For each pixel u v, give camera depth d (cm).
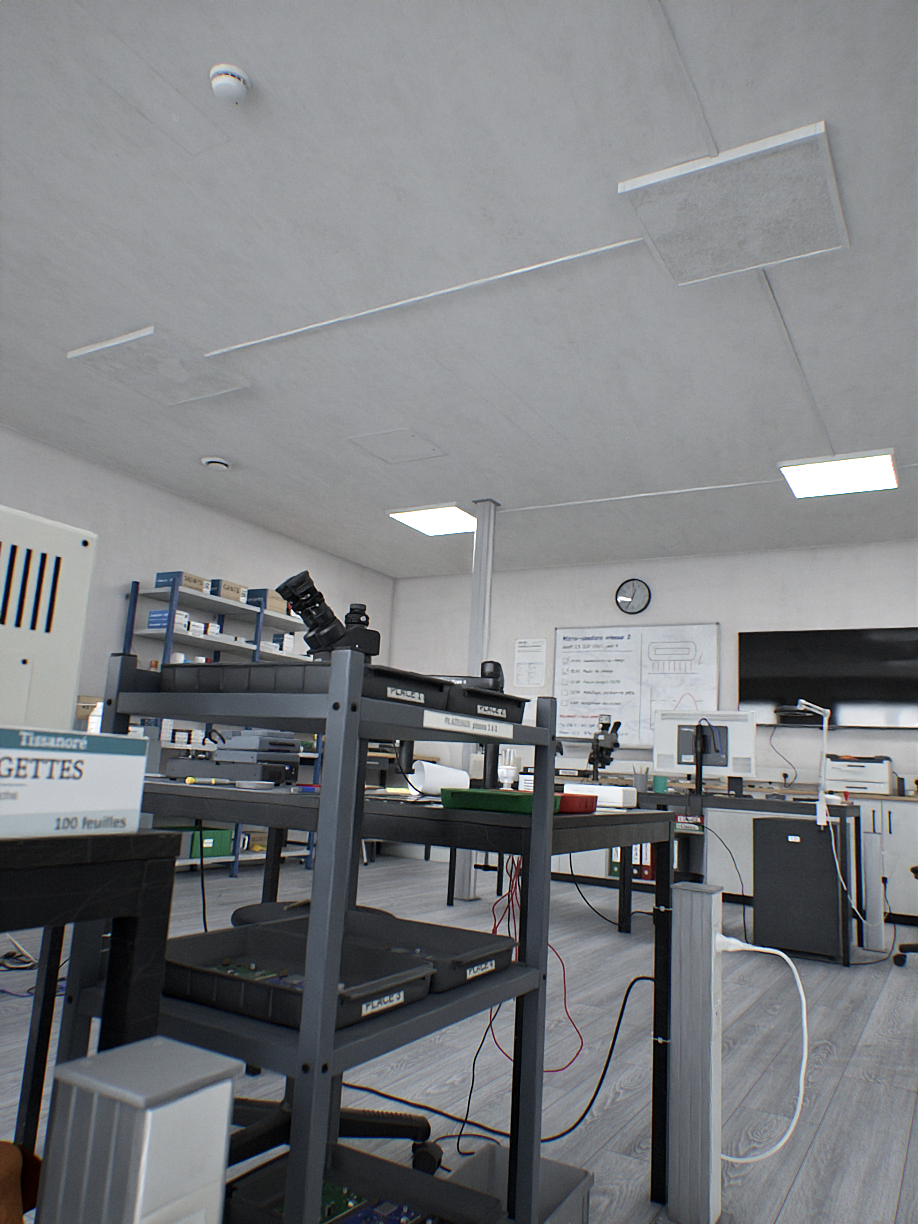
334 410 451.9
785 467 484.2
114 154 267.4
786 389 397.6
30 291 351.3
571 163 259.4
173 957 94.7
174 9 214.0
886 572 621.3
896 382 384.6
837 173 257.0
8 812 54.3
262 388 430.2
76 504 539.9
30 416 485.2
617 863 641.3
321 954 72.5
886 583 619.9
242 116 248.4
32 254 324.7
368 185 274.7
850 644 616.2
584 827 138.8
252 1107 171.0
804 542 641.0
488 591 578.0
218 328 372.5
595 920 491.3
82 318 370.8
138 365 405.4
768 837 436.4
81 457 544.4
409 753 178.8
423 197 278.9
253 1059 74.2
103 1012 62.4
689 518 599.6
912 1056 269.5
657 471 512.5
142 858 62.7
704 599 684.7
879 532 605.7
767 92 228.6
